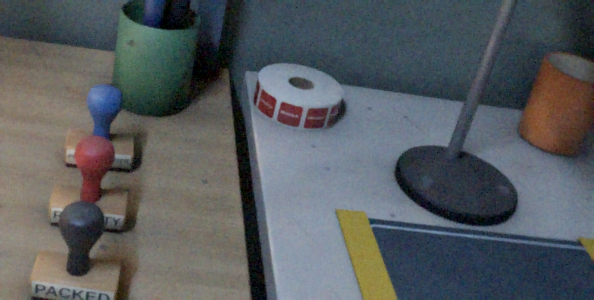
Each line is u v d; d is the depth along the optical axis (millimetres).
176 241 618
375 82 955
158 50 741
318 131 818
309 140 798
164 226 631
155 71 752
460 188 738
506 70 958
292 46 924
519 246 698
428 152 792
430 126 877
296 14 903
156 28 750
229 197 684
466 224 716
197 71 872
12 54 838
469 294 625
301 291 594
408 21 916
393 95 929
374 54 936
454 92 969
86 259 527
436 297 614
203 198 675
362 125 848
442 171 757
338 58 936
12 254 568
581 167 860
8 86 777
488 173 776
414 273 636
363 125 848
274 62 933
